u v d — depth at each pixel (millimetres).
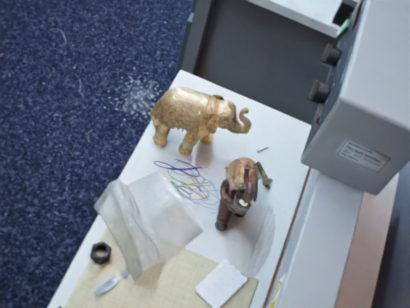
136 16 2513
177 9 2587
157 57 2403
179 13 2575
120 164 2085
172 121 1040
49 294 1774
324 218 810
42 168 2014
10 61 2246
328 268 767
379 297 1147
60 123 2131
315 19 1376
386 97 728
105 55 2355
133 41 2427
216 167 1132
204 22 1549
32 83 2207
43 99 2176
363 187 838
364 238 1108
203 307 970
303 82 1649
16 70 2227
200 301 975
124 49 2393
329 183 845
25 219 1896
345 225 810
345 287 1042
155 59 2395
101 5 2512
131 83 2300
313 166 844
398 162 765
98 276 963
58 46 2335
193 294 979
